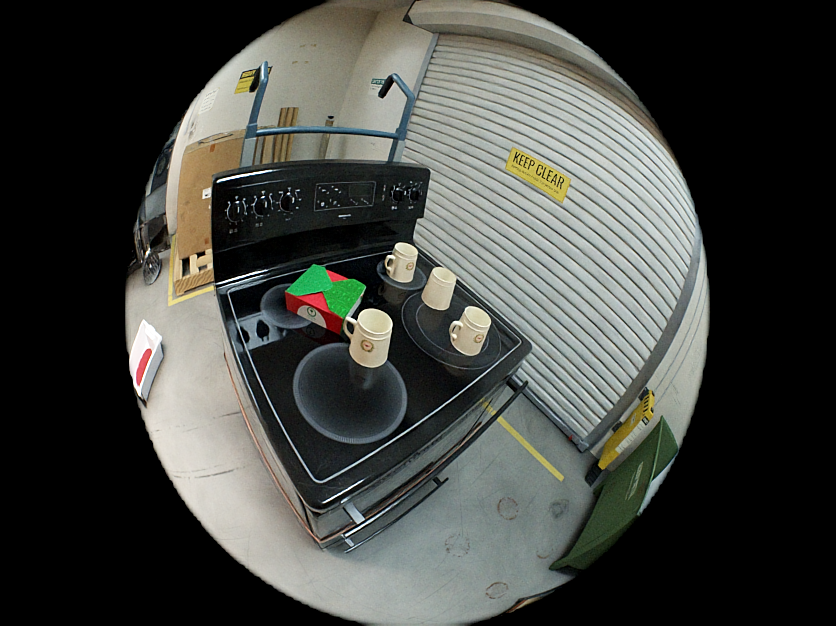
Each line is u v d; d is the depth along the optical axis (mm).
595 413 1603
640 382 1300
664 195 943
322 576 740
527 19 797
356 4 1598
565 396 1773
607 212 1328
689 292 944
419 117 2125
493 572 927
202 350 1403
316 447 435
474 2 945
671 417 1088
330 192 741
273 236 671
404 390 592
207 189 1619
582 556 709
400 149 919
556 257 1650
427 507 1215
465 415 669
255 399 453
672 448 846
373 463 447
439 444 682
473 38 1482
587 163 1319
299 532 902
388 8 1861
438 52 1757
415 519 1147
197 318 1555
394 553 969
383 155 2597
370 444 475
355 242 934
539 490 1398
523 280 1868
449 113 1908
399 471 552
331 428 474
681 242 915
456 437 987
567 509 1283
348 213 817
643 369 1279
